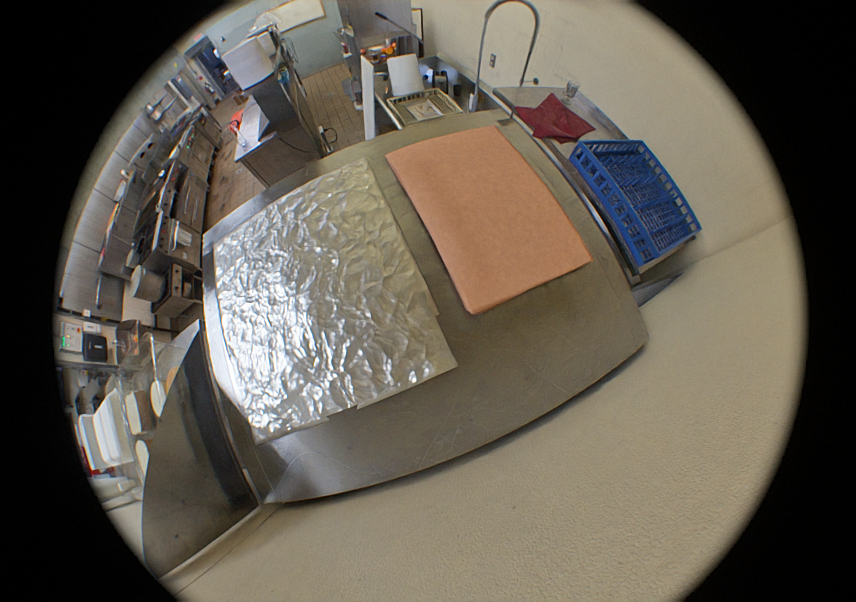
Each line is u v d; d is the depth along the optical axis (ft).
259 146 4.875
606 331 0.957
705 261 1.689
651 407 0.559
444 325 0.979
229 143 9.023
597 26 1.076
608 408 0.739
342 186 1.099
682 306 1.136
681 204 1.878
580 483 0.466
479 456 0.916
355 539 0.561
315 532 0.630
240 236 1.075
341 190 1.094
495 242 1.001
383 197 1.078
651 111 1.524
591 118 2.399
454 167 1.078
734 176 0.879
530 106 2.400
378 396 0.930
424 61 4.919
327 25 6.557
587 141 1.887
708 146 1.035
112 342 3.195
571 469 0.545
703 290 1.068
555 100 2.380
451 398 0.929
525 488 0.570
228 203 8.024
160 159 5.188
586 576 0.199
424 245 1.040
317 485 0.866
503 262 0.984
